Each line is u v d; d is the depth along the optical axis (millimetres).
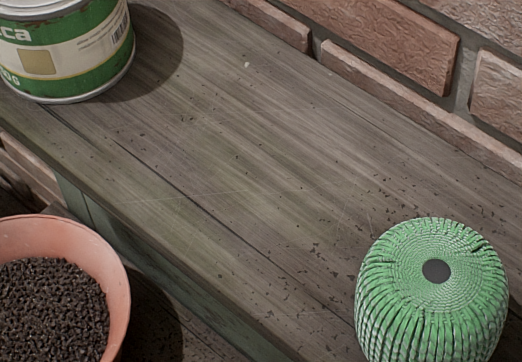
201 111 592
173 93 601
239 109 592
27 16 531
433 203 546
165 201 549
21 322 943
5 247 985
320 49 648
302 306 506
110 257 950
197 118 588
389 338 430
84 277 980
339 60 626
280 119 587
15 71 578
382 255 442
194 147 574
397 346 429
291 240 532
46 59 562
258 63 617
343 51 625
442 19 538
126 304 915
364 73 615
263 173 561
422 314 422
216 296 525
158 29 637
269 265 522
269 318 501
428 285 431
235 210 545
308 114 589
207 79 608
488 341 432
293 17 643
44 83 580
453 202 546
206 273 519
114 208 551
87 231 967
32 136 581
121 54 598
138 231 548
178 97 599
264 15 654
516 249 526
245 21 641
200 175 561
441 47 545
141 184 557
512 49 504
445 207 544
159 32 635
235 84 605
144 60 619
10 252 989
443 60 552
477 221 538
